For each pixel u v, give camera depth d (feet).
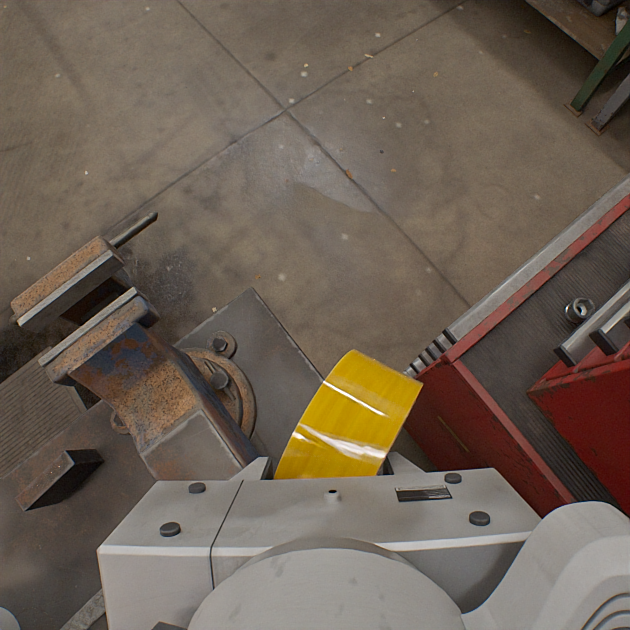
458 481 0.478
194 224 5.471
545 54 5.952
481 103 5.761
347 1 6.346
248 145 5.730
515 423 1.702
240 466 1.449
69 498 1.885
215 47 6.216
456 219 5.335
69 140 5.919
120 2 6.585
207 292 5.236
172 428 1.505
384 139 5.664
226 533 0.397
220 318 2.066
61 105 6.095
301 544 0.354
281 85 5.966
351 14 6.271
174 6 6.493
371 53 6.053
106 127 5.939
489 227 5.292
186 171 5.675
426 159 5.564
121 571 0.371
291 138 5.727
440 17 6.194
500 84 5.835
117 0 6.601
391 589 0.282
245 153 5.700
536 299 1.825
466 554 0.365
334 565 0.299
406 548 0.366
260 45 6.182
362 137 5.685
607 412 1.280
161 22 6.415
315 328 5.071
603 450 1.448
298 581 0.283
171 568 0.370
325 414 0.721
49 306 1.468
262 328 2.045
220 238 5.405
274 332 2.038
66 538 1.841
